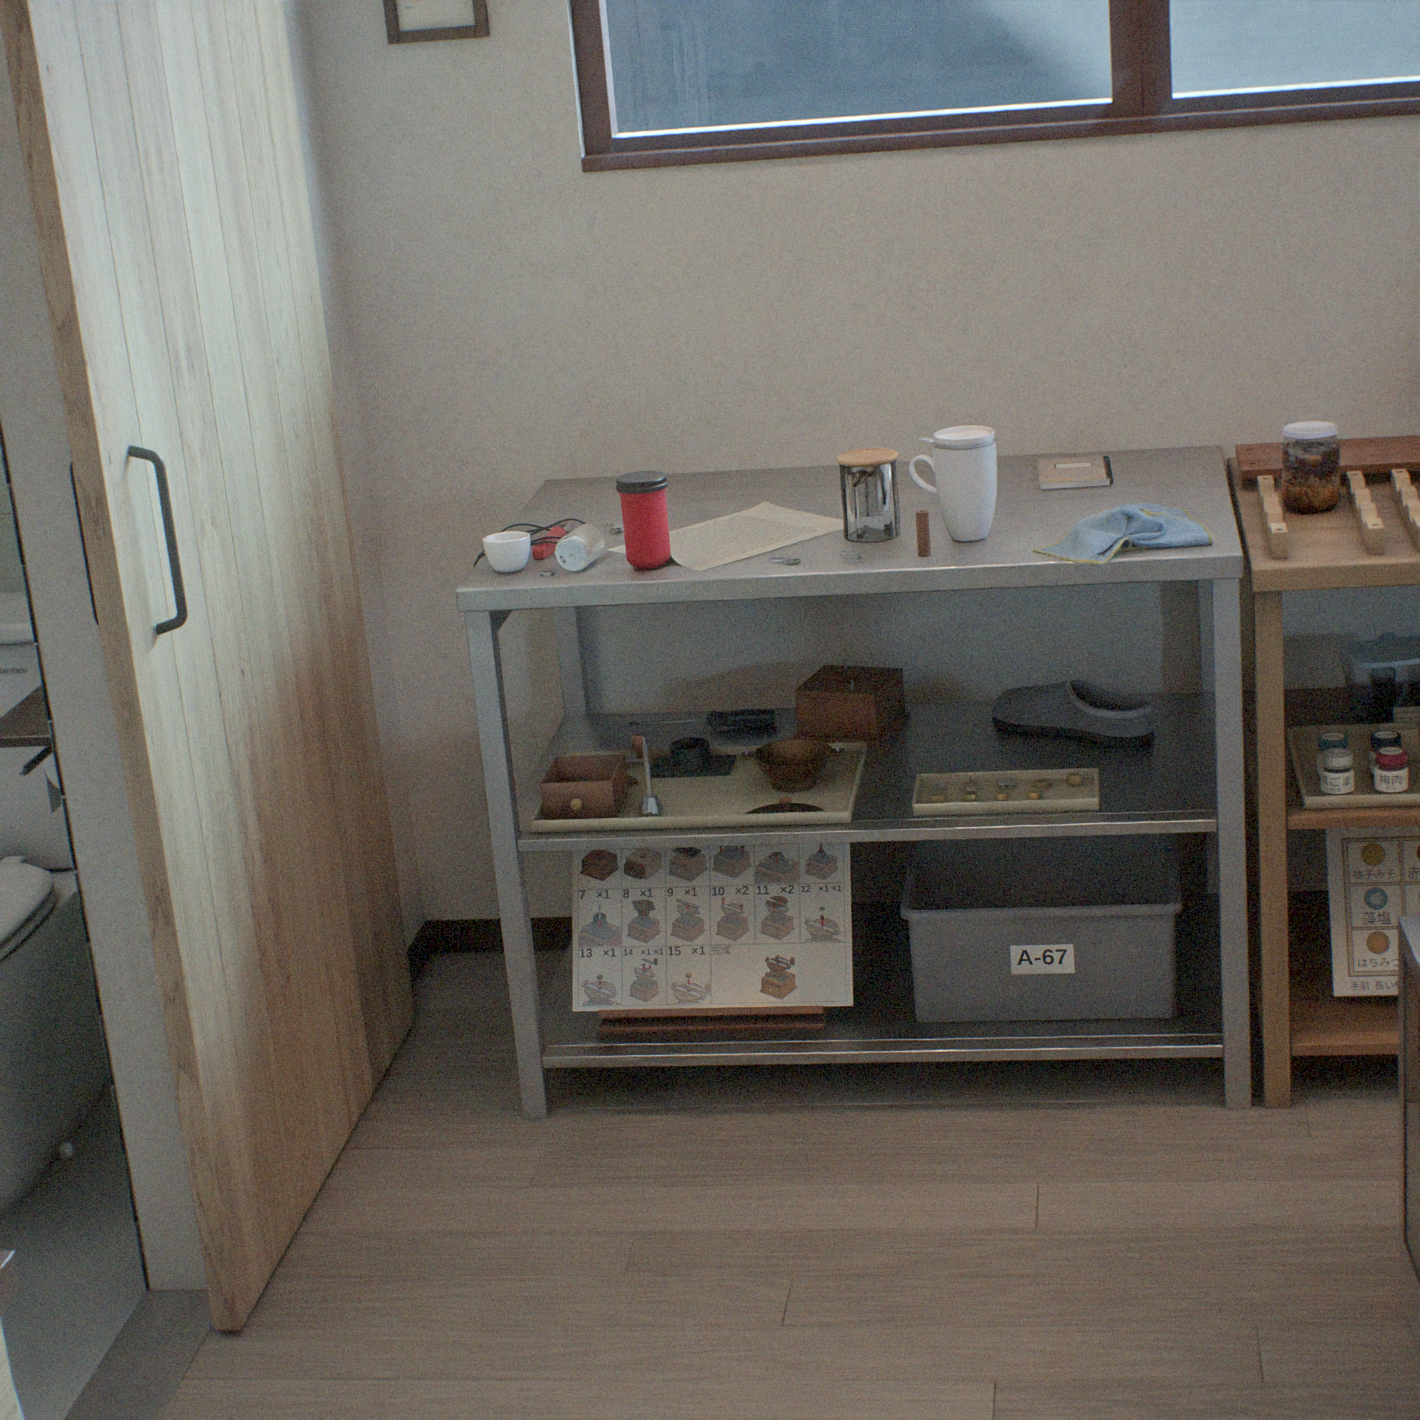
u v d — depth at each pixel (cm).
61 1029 385.3
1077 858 401.0
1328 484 365.4
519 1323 332.5
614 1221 355.4
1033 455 406.6
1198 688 416.5
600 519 390.6
